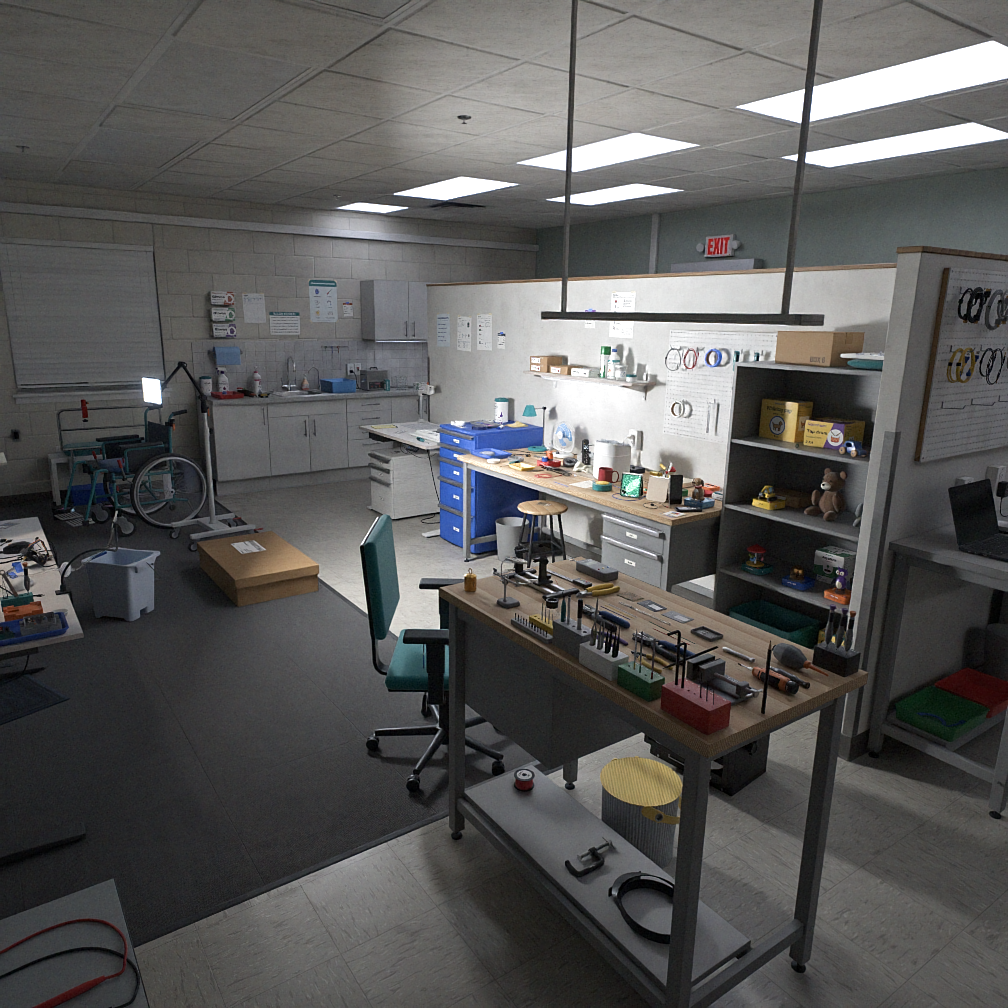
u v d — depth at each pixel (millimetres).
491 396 6082
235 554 4885
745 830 2604
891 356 2678
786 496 3769
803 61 3017
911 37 2750
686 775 1598
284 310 7633
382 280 7821
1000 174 5111
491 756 2890
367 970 2032
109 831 2555
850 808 2731
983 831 2623
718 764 2760
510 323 5748
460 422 5674
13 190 6193
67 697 3412
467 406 6396
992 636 3281
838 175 5425
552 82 3328
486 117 3938
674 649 1926
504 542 5299
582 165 5224
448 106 3740
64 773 2868
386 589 2795
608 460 4407
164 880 2340
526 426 5587
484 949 2103
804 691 1740
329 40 2857
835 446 3438
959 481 3032
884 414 2724
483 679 2304
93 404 6839
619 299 4772
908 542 2839
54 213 6339
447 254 8539
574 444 5311
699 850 1631
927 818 2685
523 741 2164
